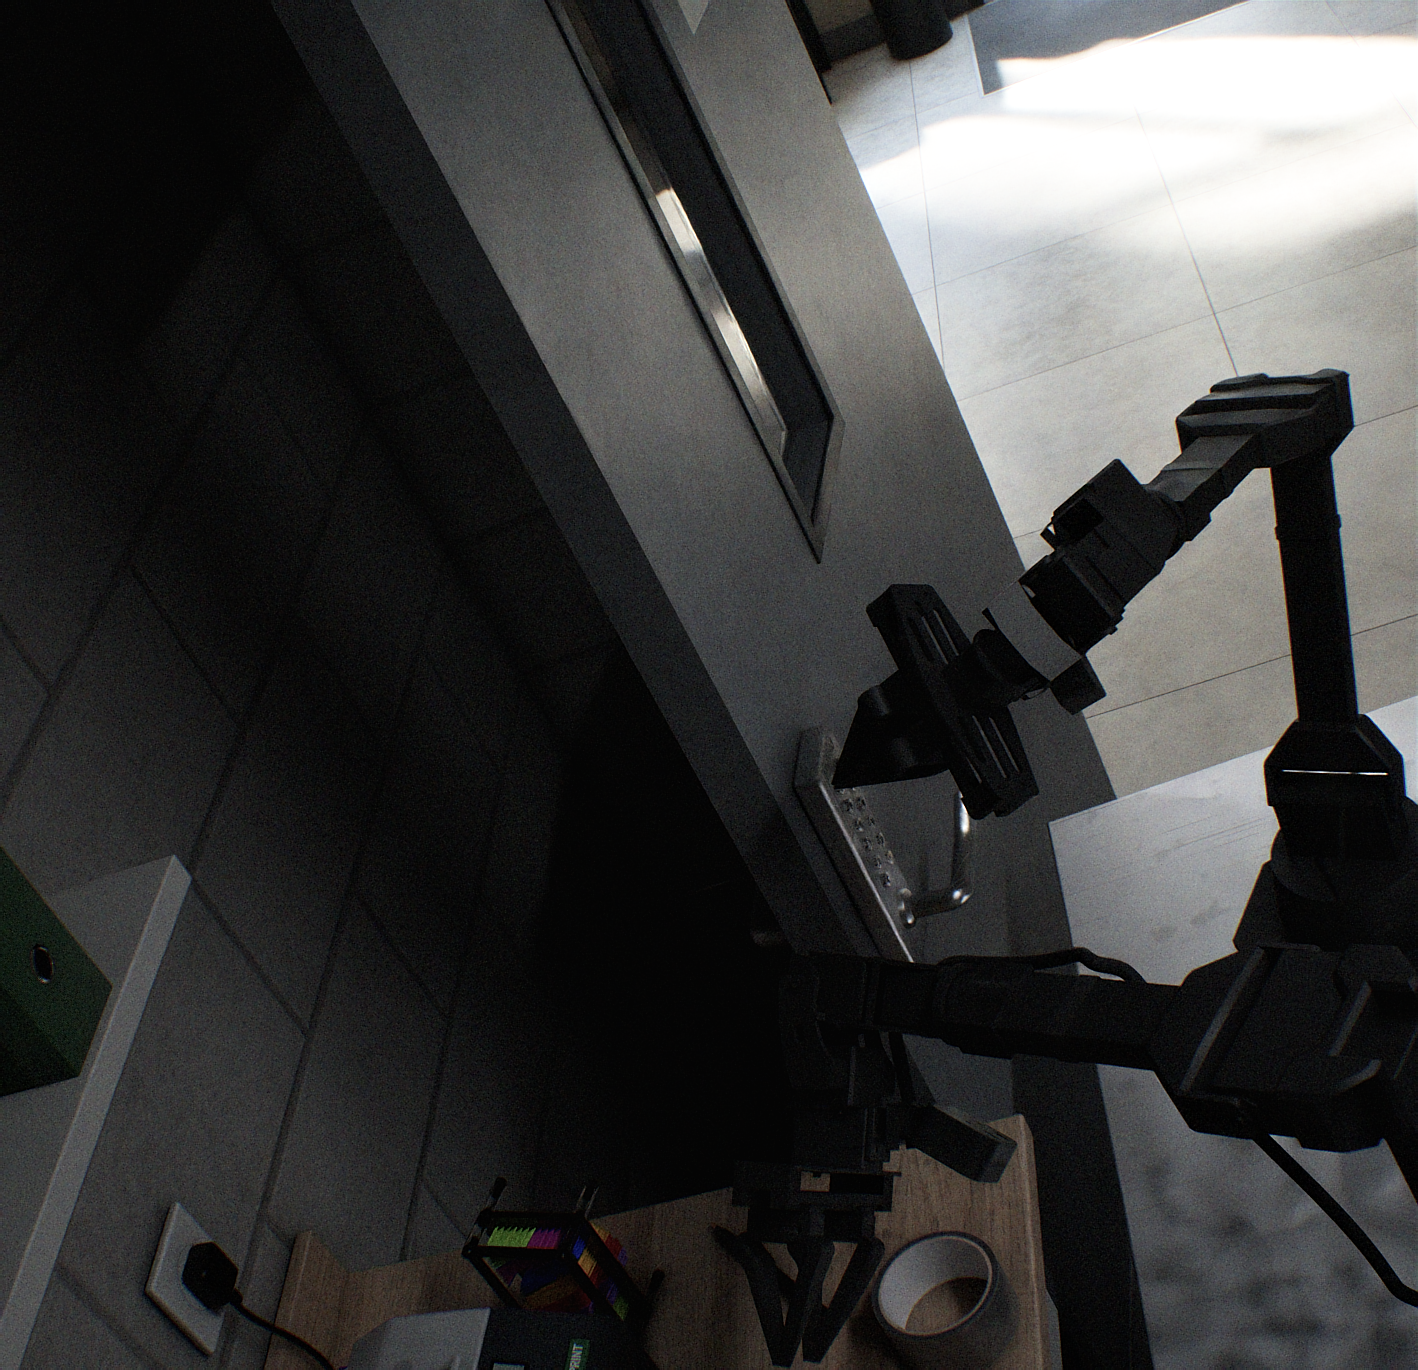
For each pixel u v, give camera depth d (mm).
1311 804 1452
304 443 2095
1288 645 3192
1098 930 1644
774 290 1673
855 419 1813
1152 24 5557
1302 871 1481
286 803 1829
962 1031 1055
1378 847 1447
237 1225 1536
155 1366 1377
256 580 1904
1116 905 1657
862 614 1683
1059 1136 1884
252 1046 1644
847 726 1572
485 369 1204
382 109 1107
